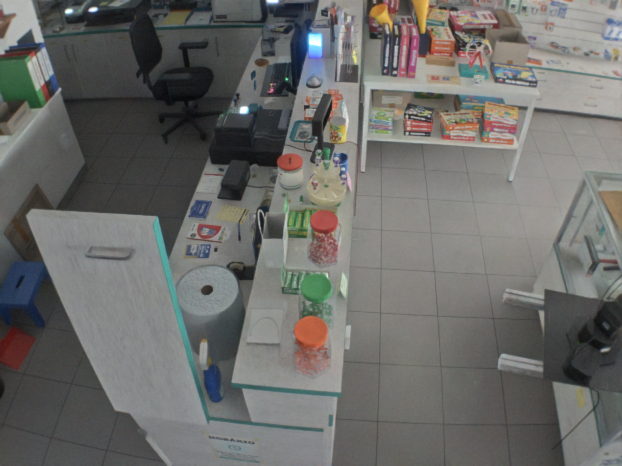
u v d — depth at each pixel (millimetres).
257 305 1640
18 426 2386
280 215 1771
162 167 3943
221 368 1825
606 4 3787
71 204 3664
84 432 2388
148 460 2295
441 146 4051
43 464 2242
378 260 3202
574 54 4284
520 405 2446
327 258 1792
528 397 2475
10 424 2390
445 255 3215
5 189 2909
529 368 1496
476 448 2298
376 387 2575
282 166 1995
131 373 1515
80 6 4299
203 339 1610
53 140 3428
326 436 1700
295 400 1504
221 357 1834
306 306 1586
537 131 4206
